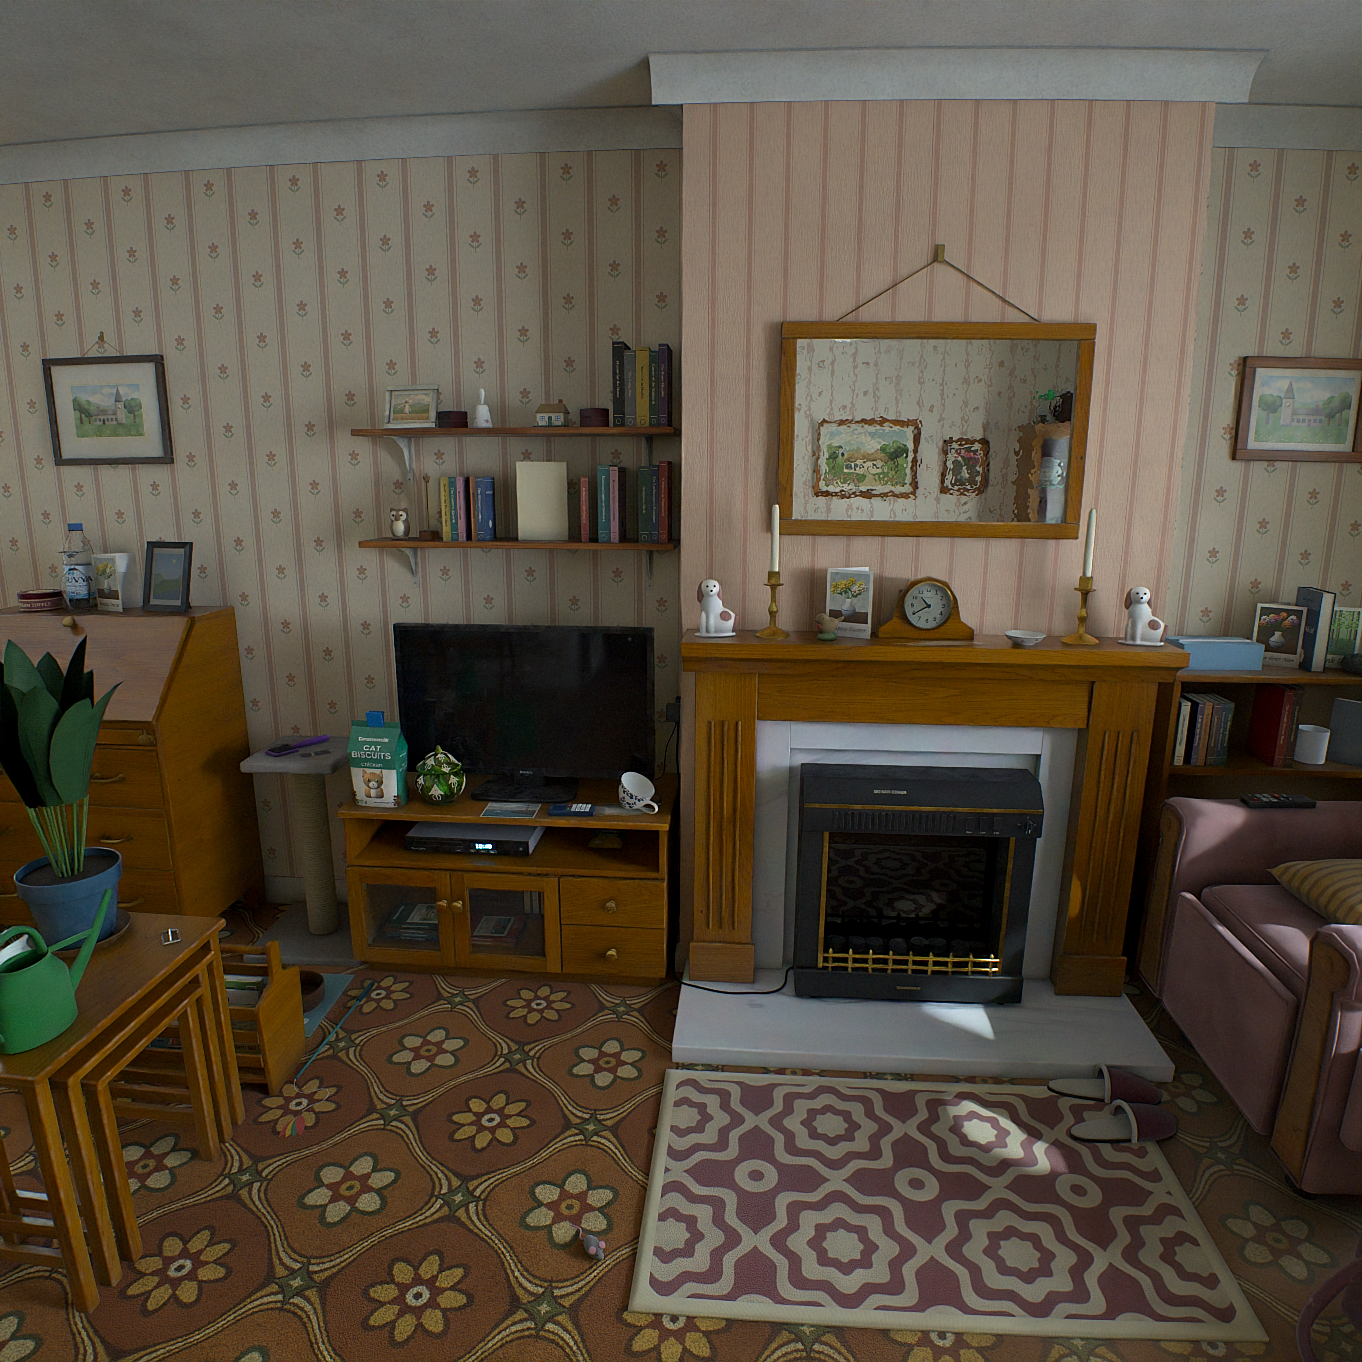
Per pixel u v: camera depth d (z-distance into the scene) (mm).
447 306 2517
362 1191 1766
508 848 2481
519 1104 2031
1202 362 2385
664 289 2460
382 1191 1768
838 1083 2096
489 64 2040
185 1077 1927
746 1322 1490
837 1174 1814
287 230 2504
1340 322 2330
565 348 2517
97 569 2639
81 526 2665
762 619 2342
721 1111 2002
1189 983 2036
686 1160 1854
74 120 2286
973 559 2263
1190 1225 1664
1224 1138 1903
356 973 2564
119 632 2523
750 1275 1575
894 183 2082
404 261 2498
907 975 2327
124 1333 1434
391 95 2204
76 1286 1450
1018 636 2133
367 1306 1508
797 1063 2156
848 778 2258
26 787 1623
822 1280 1563
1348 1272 1342
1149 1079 2091
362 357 2568
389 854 2500
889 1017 2287
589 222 2436
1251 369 2357
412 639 2487
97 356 2629
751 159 2096
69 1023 1472
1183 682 2556
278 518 2696
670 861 2534
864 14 1801
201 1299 1507
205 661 2603
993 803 2201
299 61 2000
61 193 2528
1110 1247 1621
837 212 2107
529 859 2477
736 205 2122
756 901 2475
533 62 2032
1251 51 1882
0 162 2497
